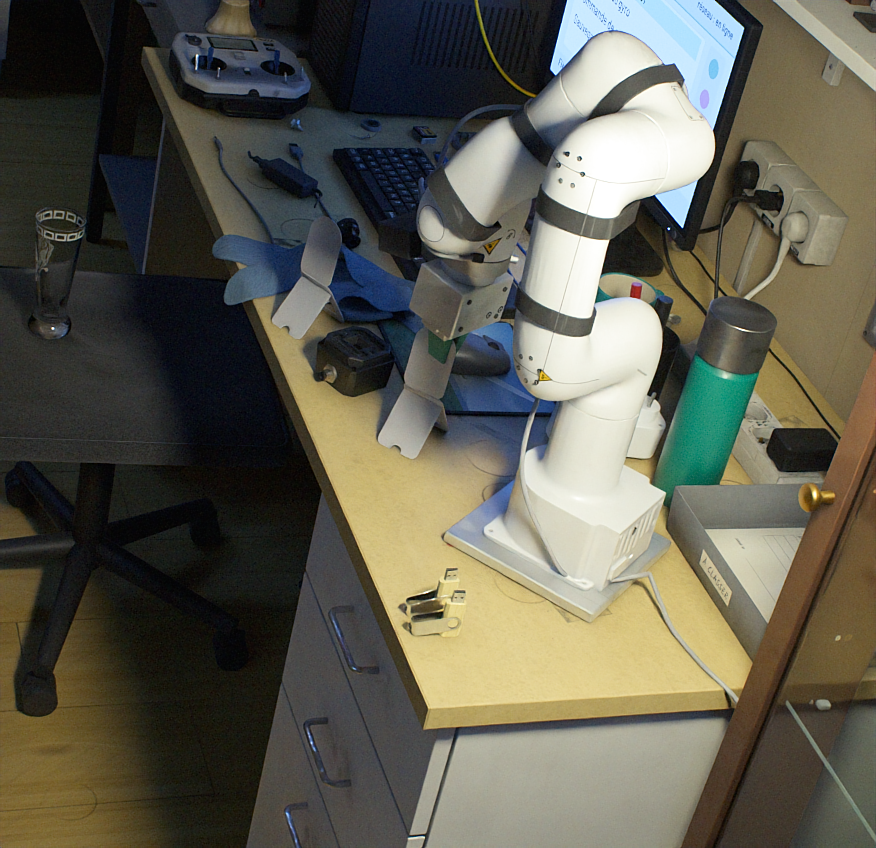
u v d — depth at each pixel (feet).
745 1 8.252
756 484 6.555
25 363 8.223
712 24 7.267
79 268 12.110
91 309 8.735
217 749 8.637
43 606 9.227
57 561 9.544
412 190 8.248
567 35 8.521
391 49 8.826
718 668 5.912
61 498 9.424
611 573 6.023
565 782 5.906
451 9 8.802
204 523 9.815
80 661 8.946
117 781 8.331
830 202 7.581
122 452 7.974
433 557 6.092
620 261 8.151
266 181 8.177
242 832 8.231
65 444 7.890
